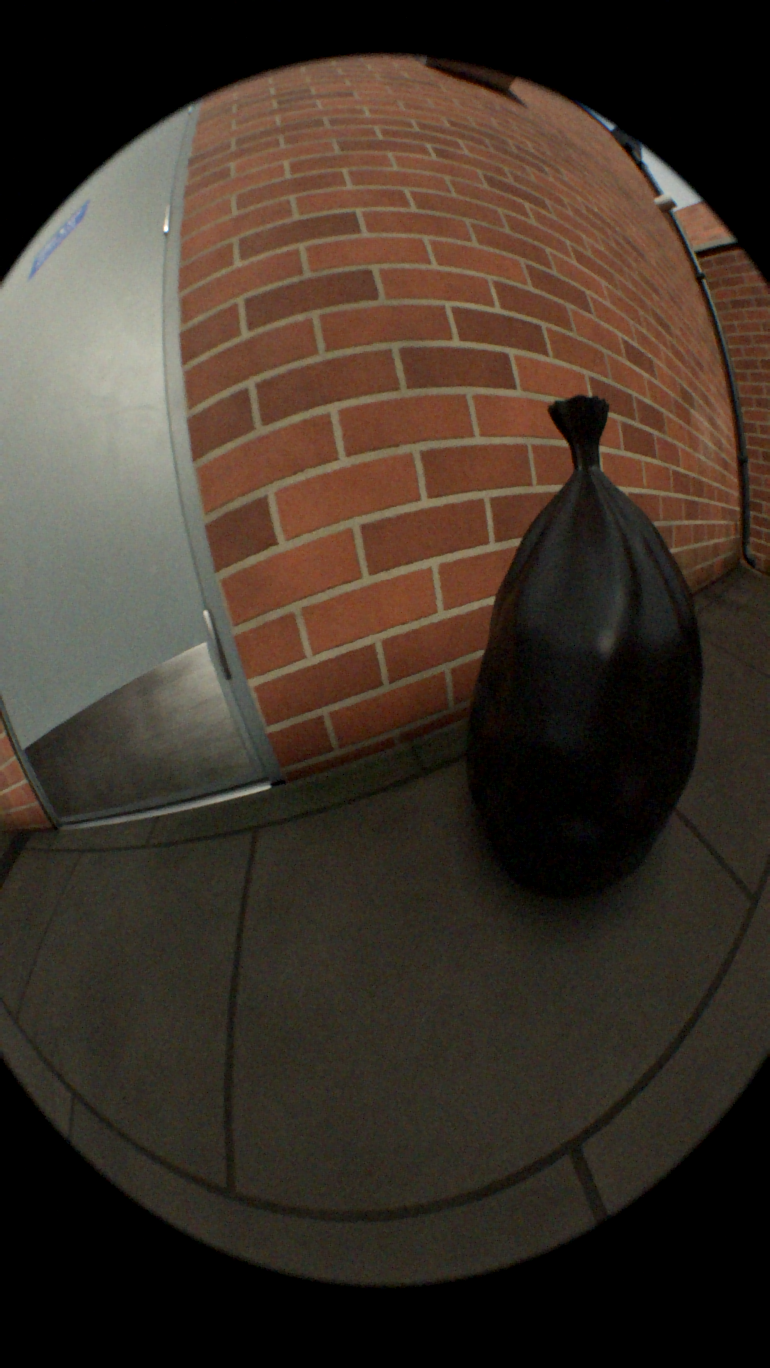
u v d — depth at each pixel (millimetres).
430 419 352
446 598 445
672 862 173
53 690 331
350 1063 141
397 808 395
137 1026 121
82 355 148
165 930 250
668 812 132
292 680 436
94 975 146
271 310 246
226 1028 159
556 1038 114
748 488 481
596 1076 67
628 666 136
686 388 354
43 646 298
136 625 361
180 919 269
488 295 280
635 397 367
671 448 424
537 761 179
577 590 159
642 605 133
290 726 459
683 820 197
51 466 203
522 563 216
